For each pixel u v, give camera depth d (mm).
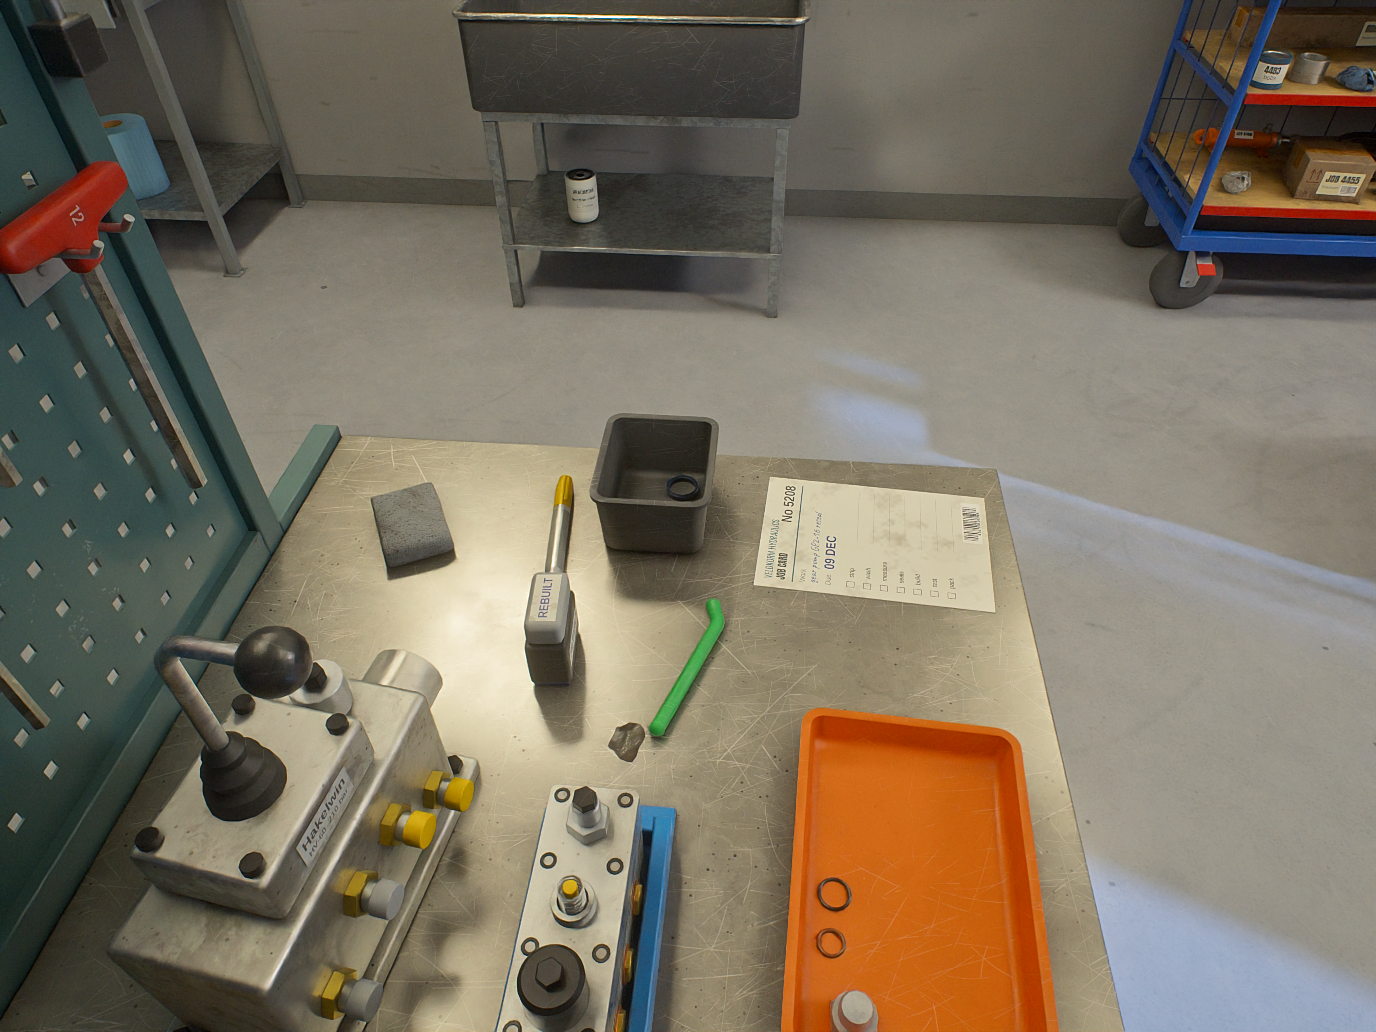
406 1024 561
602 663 758
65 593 617
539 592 717
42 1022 564
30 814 597
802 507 891
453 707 728
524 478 928
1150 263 3049
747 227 2802
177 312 700
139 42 2562
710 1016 563
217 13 3038
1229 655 1874
